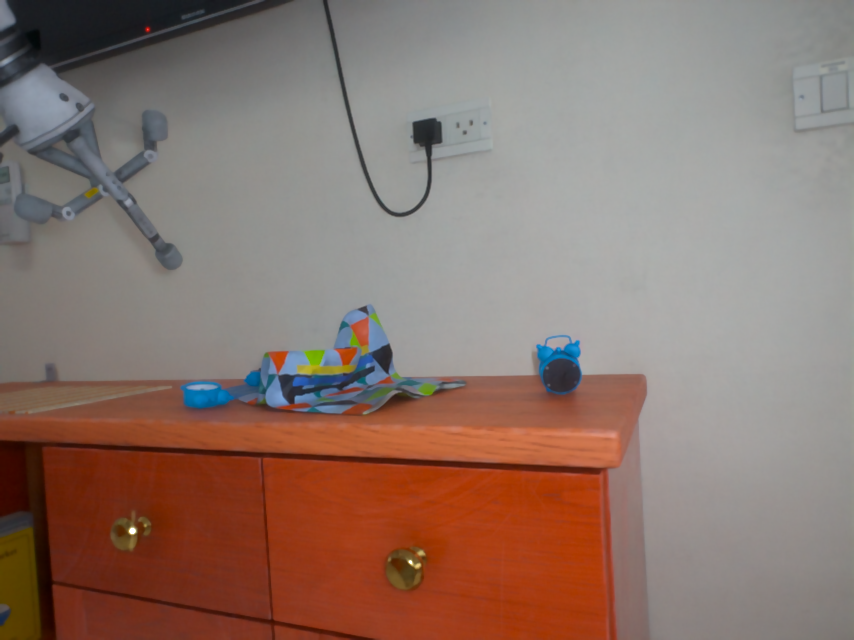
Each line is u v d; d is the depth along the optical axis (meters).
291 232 0.945
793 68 0.665
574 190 0.772
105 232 1.105
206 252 1.014
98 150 0.627
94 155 0.587
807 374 0.681
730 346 0.710
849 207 0.658
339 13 0.894
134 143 1.067
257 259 0.973
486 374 0.830
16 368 1.222
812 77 0.658
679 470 0.739
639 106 0.737
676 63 0.719
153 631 0.629
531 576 0.466
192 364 1.038
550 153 0.782
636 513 0.666
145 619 0.633
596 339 0.770
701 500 0.731
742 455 0.711
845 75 0.643
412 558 0.474
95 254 1.118
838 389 0.670
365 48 0.880
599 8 0.750
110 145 1.090
